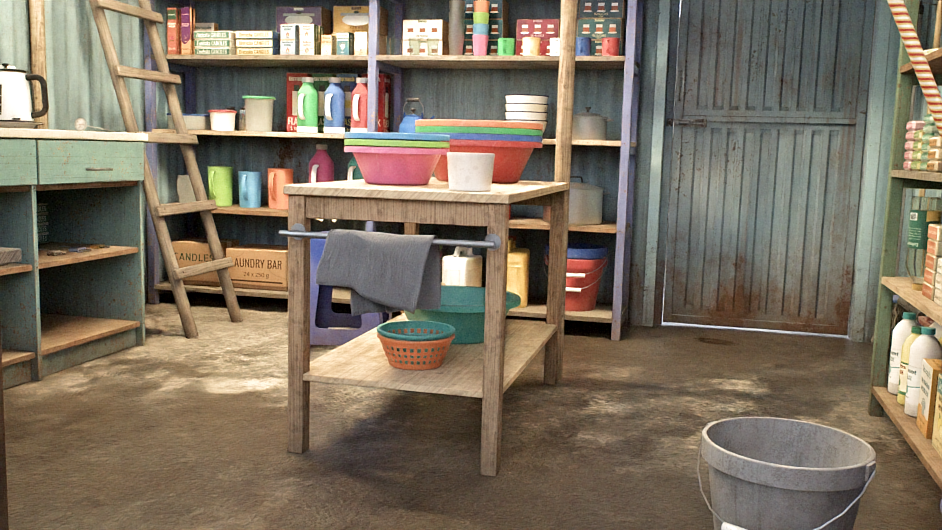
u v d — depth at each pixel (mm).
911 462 2490
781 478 1593
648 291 4329
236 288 4499
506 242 2231
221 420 2685
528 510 2080
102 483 2168
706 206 4304
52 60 3798
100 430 2561
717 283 4332
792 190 4209
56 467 2264
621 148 3886
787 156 4186
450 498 2138
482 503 2113
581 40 3901
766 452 1884
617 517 2055
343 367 2472
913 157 2656
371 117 4149
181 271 3773
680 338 4084
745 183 4257
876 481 2335
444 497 2143
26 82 3352
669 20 4161
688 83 4257
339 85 4315
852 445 1775
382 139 2448
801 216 4202
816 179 4177
